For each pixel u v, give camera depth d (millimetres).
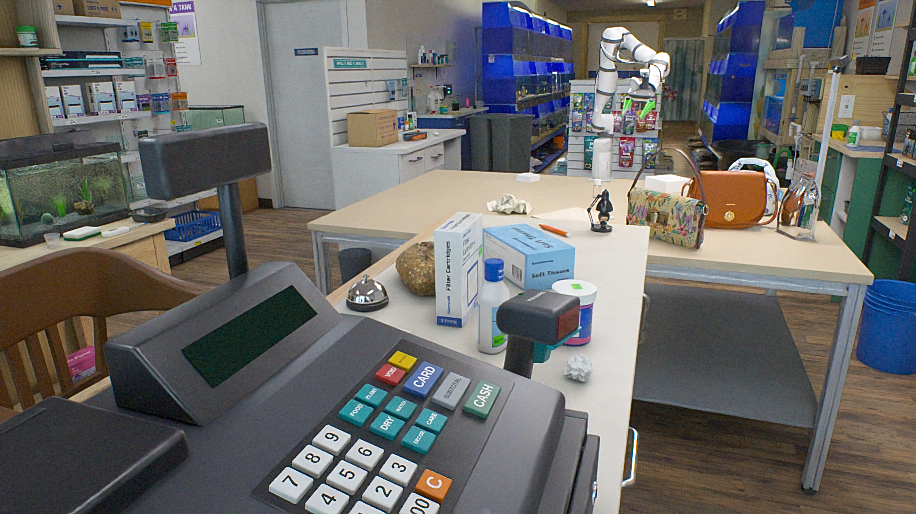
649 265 1807
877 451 2037
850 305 1631
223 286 535
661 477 1943
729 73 6935
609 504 604
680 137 11364
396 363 529
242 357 479
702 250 1821
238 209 576
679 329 2514
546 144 10150
